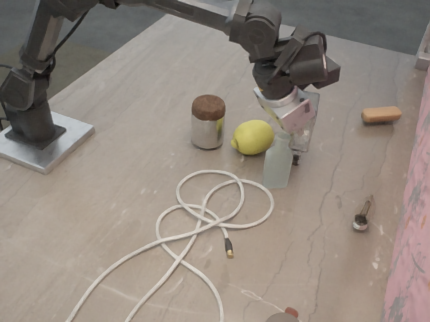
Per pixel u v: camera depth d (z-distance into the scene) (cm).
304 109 74.8
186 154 94.7
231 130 101.8
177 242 77.1
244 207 84.1
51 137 93.0
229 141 98.8
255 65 71.9
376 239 80.0
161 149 95.5
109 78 115.6
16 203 81.8
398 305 58.9
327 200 86.7
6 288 68.8
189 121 103.5
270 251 76.8
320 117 107.6
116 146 95.4
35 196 83.4
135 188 86.3
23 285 69.3
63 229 77.9
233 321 66.7
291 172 92.2
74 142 93.1
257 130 91.3
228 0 67.6
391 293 66.6
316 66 66.8
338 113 109.2
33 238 76.1
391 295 66.0
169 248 76.1
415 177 81.7
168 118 104.0
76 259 73.4
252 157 95.1
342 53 133.0
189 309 67.8
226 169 91.8
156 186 87.1
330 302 70.0
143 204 83.3
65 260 73.2
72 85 112.2
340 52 133.4
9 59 271.8
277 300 69.7
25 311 66.1
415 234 63.7
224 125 94.8
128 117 103.4
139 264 73.3
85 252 74.5
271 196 85.7
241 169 92.1
